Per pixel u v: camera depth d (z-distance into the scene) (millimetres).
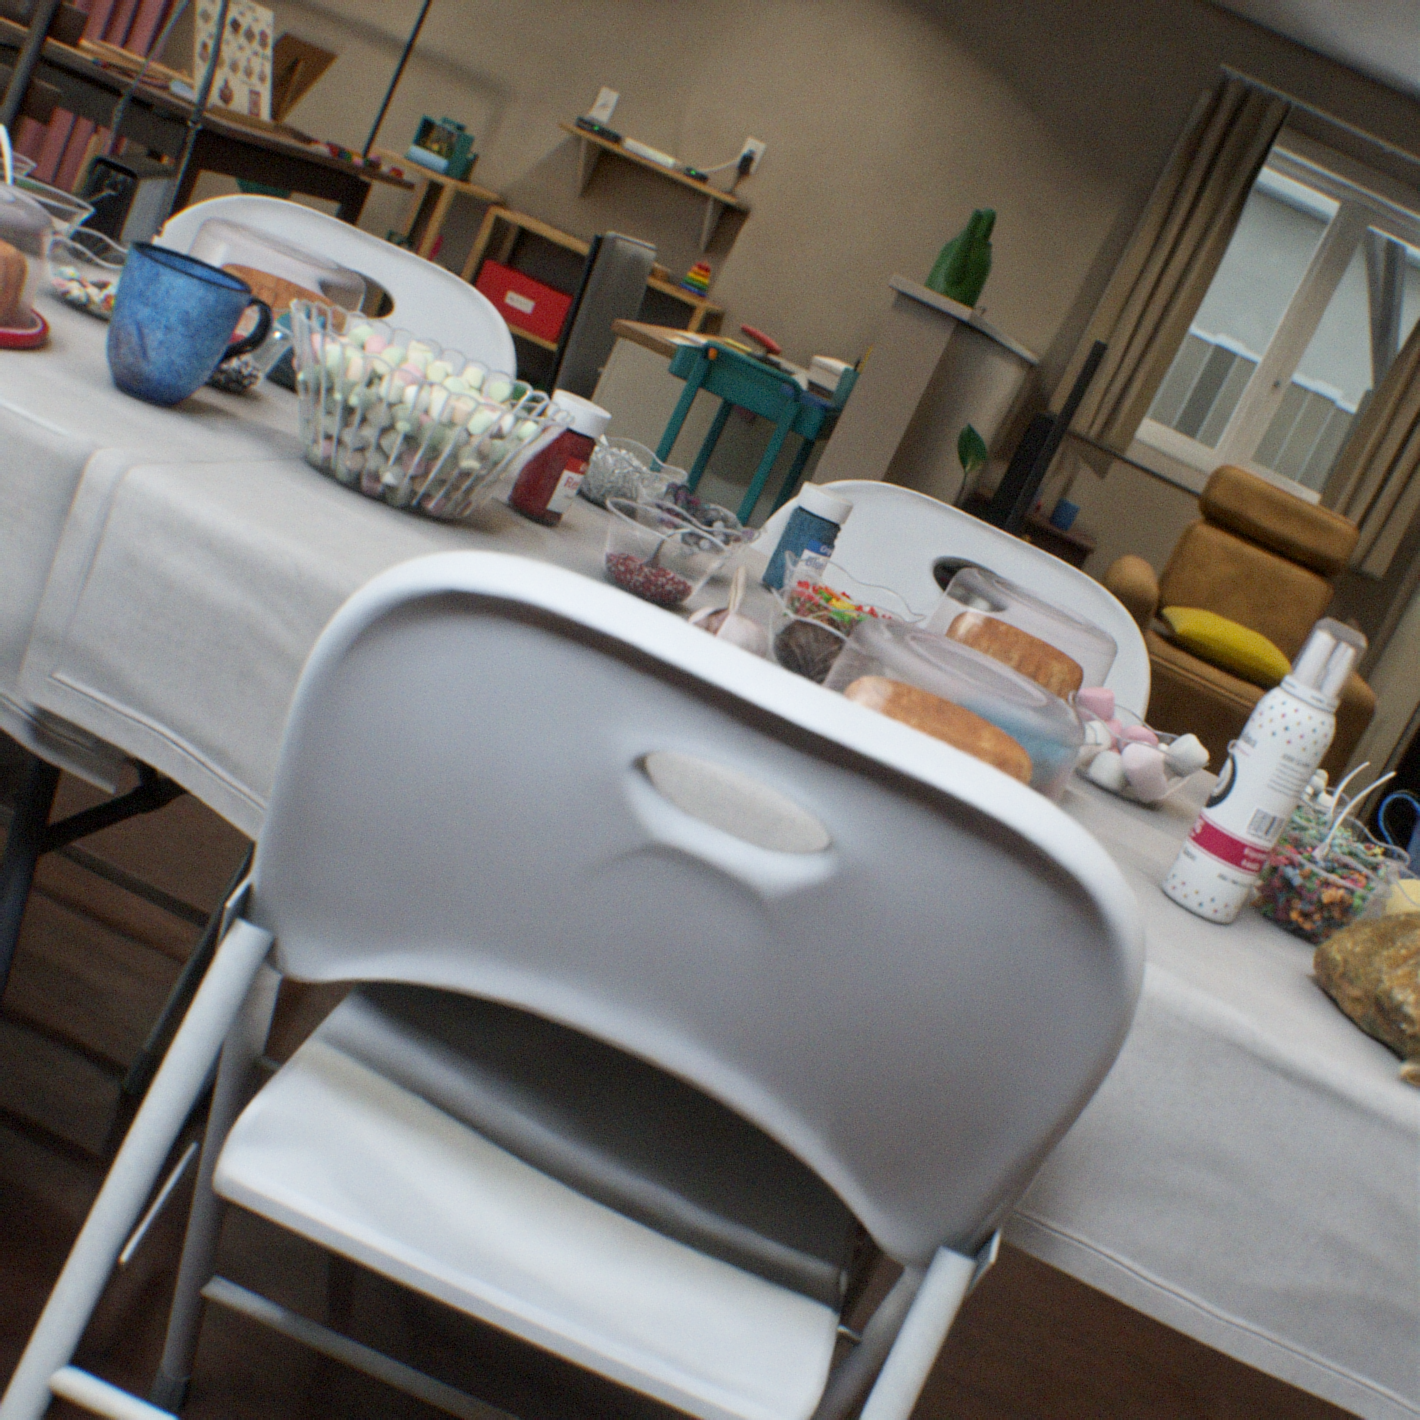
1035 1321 2186
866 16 6252
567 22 6396
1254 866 1195
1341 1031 1093
